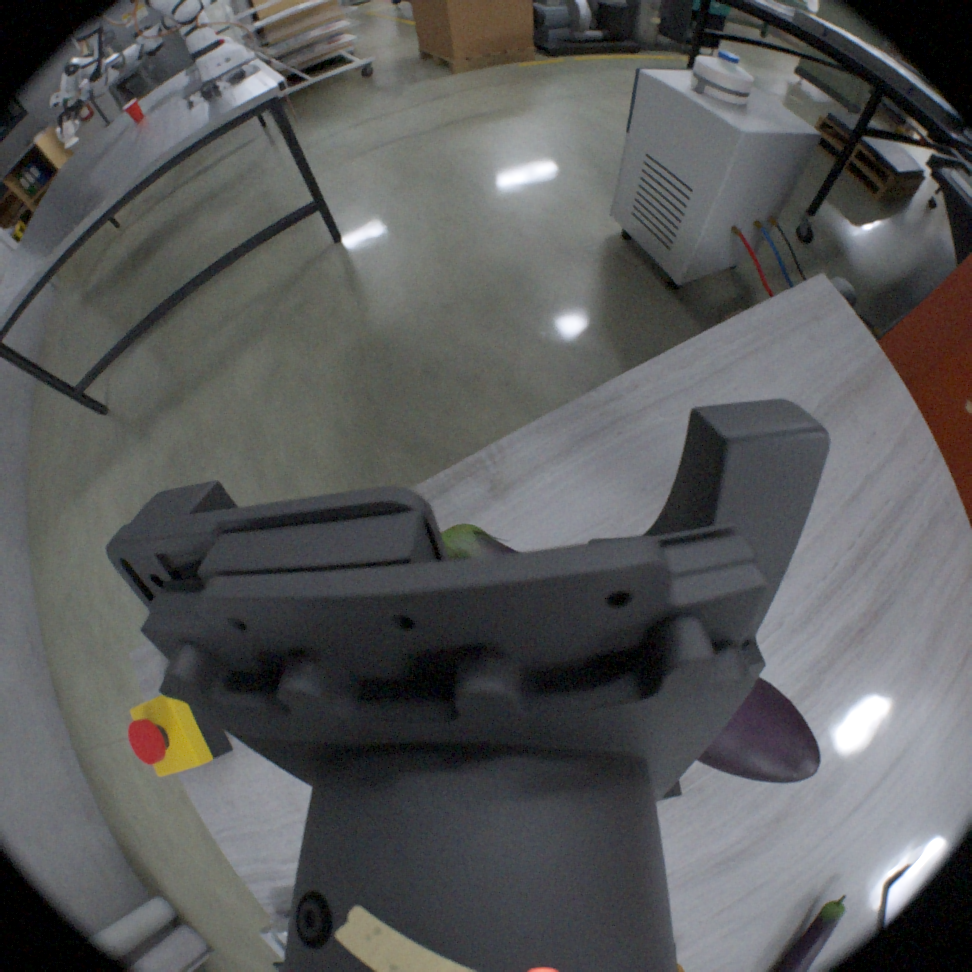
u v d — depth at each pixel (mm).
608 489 323
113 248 1690
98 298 1551
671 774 58
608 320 1182
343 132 1659
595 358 1150
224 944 670
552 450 335
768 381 336
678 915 207
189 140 690
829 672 260
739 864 217
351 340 1235
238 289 1368
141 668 310
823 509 300
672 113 686
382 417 1153
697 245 941
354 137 1625
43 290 1583
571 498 324
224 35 2676
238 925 713
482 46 1648
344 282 1309
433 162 1479
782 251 1235
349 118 1712
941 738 202
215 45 665
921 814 174
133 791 875
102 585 1094
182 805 868
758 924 182
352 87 1884
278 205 1505
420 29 1667
